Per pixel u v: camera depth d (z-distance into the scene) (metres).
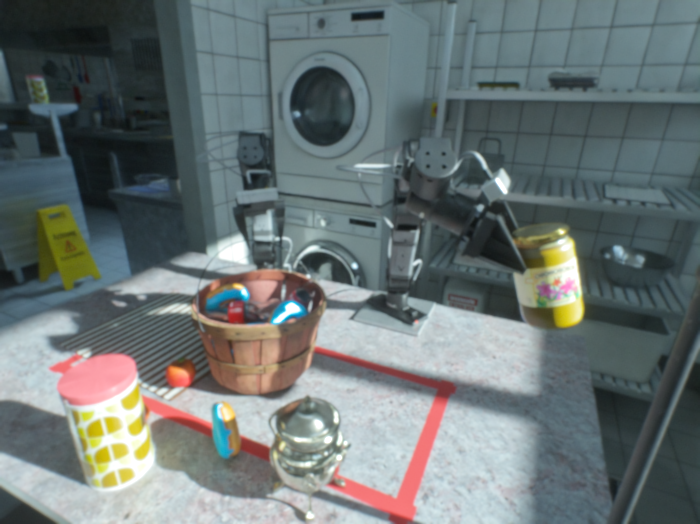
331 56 1.730
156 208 1.972
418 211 0.647
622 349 1.767
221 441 0.675
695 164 1.797
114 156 4.657
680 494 1.532
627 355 1.768
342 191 1.972
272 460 0.609
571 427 0.801
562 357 1.020
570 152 1.990
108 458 0.632
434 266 1.976
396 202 0.909
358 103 1.696
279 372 0.834
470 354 1.024
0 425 0.779
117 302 1.243
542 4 1.845
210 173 1.726
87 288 3.038
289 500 0.645
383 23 1.629
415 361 0.992
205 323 0.771
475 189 1.769
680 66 1.712
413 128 2.133
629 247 1.897
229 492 0.656
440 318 1.189
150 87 1.795
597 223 2.041
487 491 0.667
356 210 1.976
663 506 1.485
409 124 2.063
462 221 0.620
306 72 1.812
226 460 0.713
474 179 1.904
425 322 1.149
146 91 1.813
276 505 0.637
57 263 2.936
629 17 1.731
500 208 0.659
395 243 0.990
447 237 2.352
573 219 2.083
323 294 0.925
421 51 2.024
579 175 2.006
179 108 1.582
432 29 2.076
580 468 0.712
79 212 3.319
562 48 1.867
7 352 0.996
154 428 0.778
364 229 2.005
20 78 7.416
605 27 1.777
